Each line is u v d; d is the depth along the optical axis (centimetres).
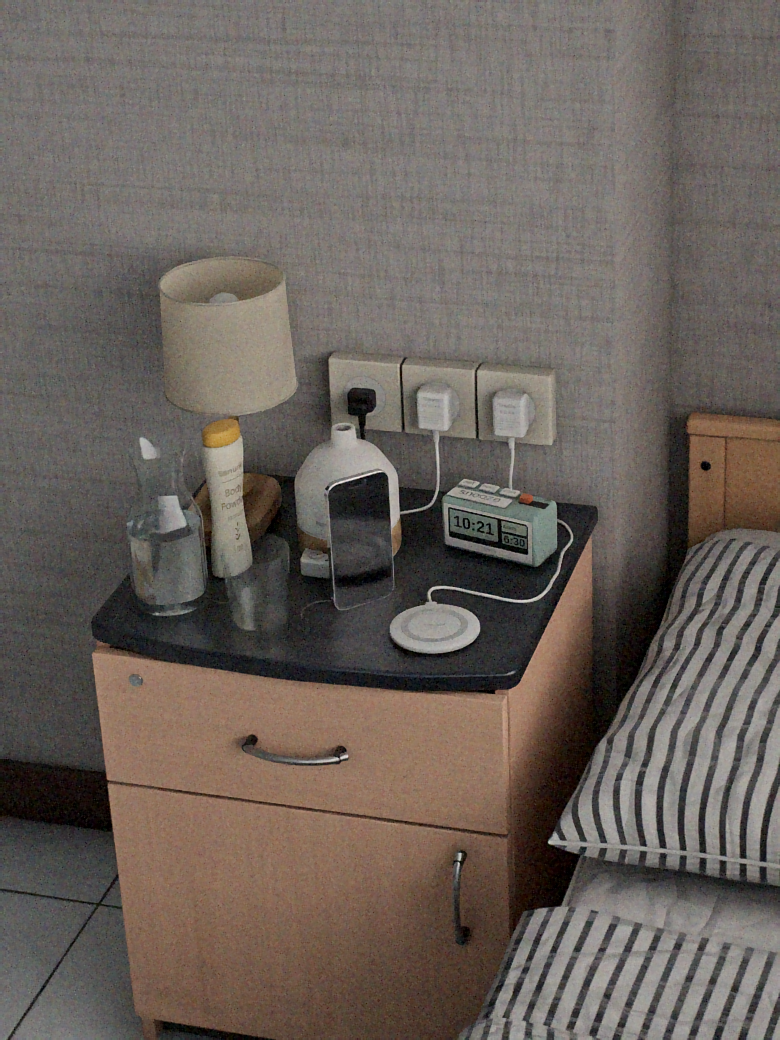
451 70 248.5
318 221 261.1
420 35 247.7
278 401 256.7
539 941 217.5
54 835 308.9
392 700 237.7
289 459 276.3
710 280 285.7
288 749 244.4
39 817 311.1
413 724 238.3
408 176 255.4
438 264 259.2
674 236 284.5
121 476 284.3
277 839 250.3
